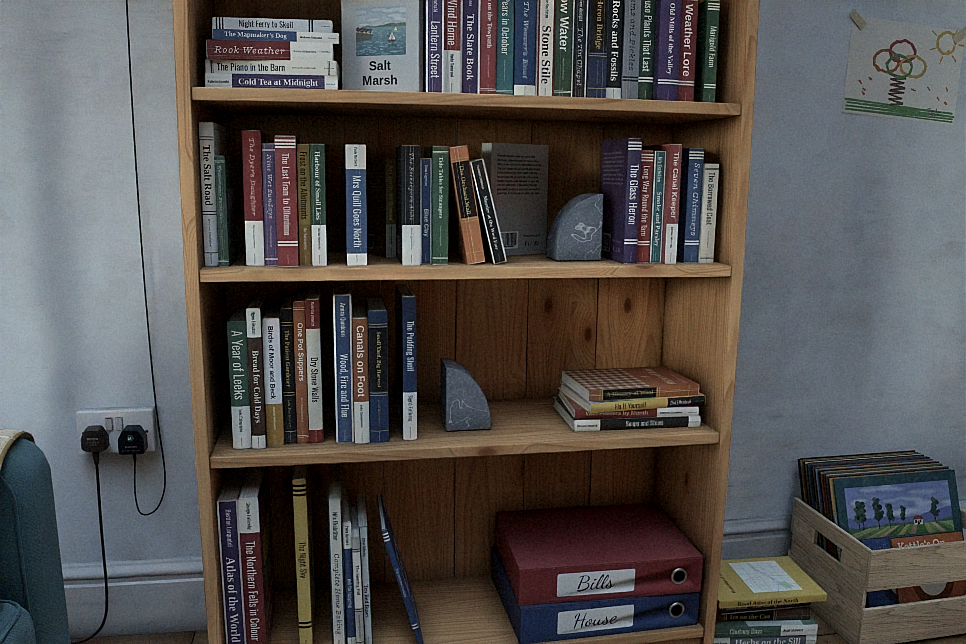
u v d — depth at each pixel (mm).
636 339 1704
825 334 1824
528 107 1290
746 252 1750
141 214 1508
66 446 1560
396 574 1429
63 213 1481
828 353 1835
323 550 1663
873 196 1782
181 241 1530
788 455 1865
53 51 1426
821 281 1797
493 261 1366
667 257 1414
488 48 1304
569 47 1322
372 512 1668
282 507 1630
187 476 1616
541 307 1653
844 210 1775
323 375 1519
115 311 1531
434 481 1680
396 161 1426
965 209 1833
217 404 1403
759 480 1863
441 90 1291
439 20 1270
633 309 1690
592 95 1345
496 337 1647
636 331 1701
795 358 1821
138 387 1566
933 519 1743
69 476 1572
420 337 1618
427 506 1687
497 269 1330
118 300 1529
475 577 1730
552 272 1348
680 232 1448
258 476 1449
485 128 1564
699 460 1549
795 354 1819
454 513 1707
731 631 1610
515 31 1309
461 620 1558
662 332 1712
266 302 1423
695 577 1521
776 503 1883
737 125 1371
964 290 1873
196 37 1242
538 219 1557
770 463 1860
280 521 1635
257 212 1285
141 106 1472
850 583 1631
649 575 1504
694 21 1354
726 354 1433
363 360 1354
